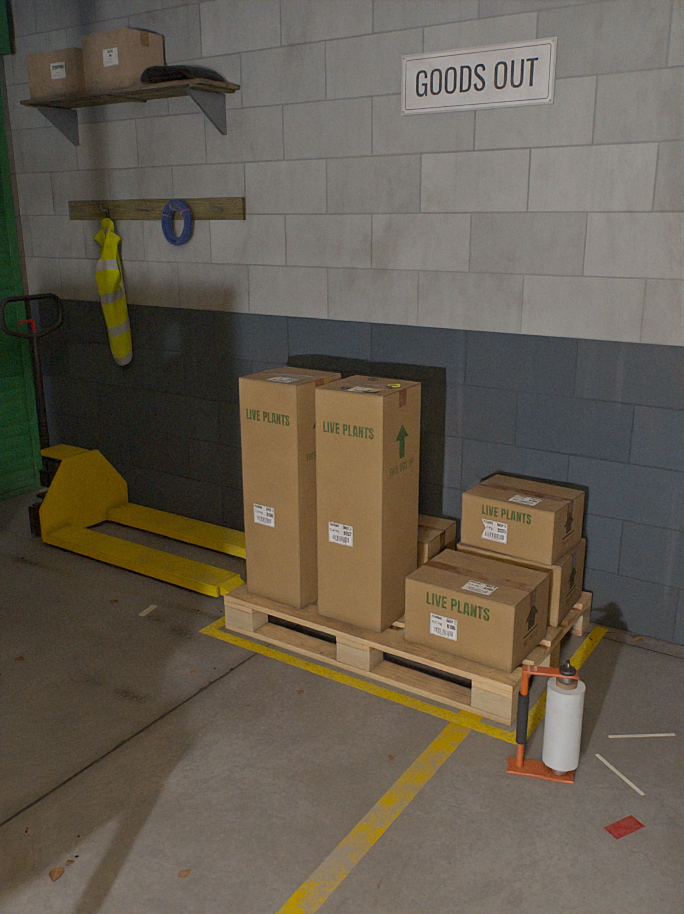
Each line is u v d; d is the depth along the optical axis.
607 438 3.113
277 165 3.646
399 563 2.992
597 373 3.076
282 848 2.151
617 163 2.866
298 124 3.538
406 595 2.853
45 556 4.001
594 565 3.262
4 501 4.775
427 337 3.435
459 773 2.433
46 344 4.831
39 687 2.892
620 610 3.246
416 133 3.250
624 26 2.753
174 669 3.000
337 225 3.548
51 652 3.123
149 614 3.414
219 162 3.820
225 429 4.196
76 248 4.495
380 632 2.949
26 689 2.880
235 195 3.813
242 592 3.277
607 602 3.268
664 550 3.093
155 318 4.287
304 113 3.509
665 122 2.753
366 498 2.841
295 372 3.123
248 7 3.539
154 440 4.510
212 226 3.932
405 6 3.154
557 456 3.241
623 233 2.909
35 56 3.968
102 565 3.894
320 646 3.108
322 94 3.440
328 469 2.900
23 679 2.942
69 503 4.157
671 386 2.941
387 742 2.578
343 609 3.016
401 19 3.175
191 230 4.010
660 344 2.928
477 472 3.454
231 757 2.512
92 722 2.690
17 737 2.616
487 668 2.719
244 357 4.013
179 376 4.289
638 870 2.071
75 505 4.190
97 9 4.011
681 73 2.693
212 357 4.130
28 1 4.257
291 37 3.458
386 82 3.270
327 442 2.875
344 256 3.565
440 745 2.561
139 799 2.335
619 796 2.333
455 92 3.114
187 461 4.405
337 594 3.015
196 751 2.541
